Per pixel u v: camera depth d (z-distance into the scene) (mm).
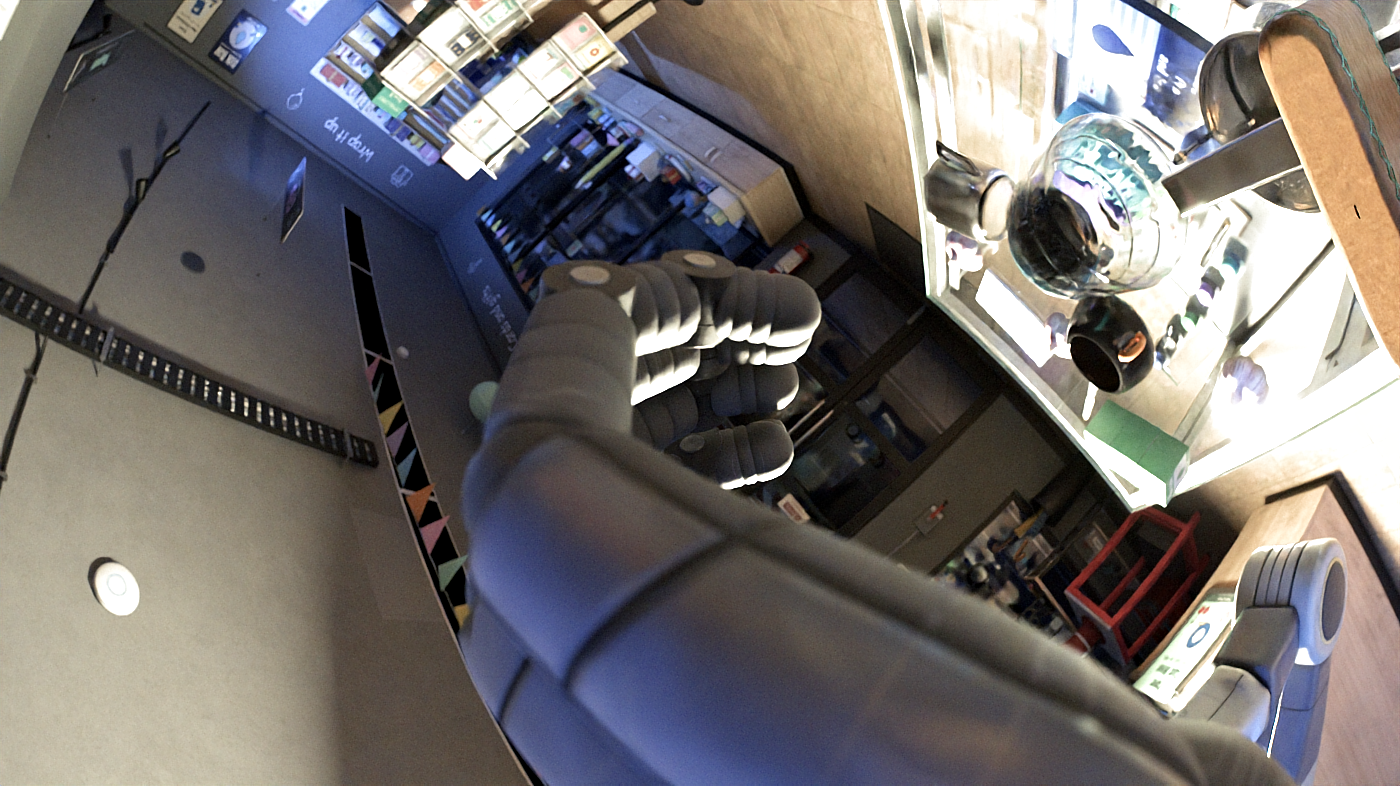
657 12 2949
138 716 652
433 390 3735
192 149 2395
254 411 1839
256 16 2966
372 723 1427
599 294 69
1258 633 158
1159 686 893
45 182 959
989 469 2948
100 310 1219
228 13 2713
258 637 1266
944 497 3030
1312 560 138
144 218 1692
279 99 3828
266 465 1837
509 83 2253
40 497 673
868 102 2062
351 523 2117
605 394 54
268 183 3273
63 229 1066
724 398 121
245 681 1095
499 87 2249
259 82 3524
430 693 1781
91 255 1232
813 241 3977
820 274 3868
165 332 1594
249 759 898
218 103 3049
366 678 1568
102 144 1436
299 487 1953
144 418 1284
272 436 1978
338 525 2031
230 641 1146
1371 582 406
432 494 2839
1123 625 2203
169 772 624
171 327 1647
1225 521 1345
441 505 2857
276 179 3440
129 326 1374
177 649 930
